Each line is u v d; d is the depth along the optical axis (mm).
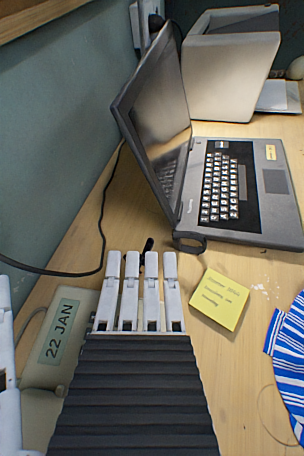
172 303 155
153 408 86
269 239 322
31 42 261
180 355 109
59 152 351
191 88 515
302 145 478
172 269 178
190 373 100
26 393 196
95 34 383
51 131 324
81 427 79
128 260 181
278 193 373
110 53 446
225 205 370
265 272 316
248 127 544
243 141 474
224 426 224
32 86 275
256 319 280
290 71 643
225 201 374
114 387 92
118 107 176
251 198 374
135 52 569
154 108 256
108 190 463
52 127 324
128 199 439
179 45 821
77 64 352
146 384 94
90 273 255
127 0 472
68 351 239
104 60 429
